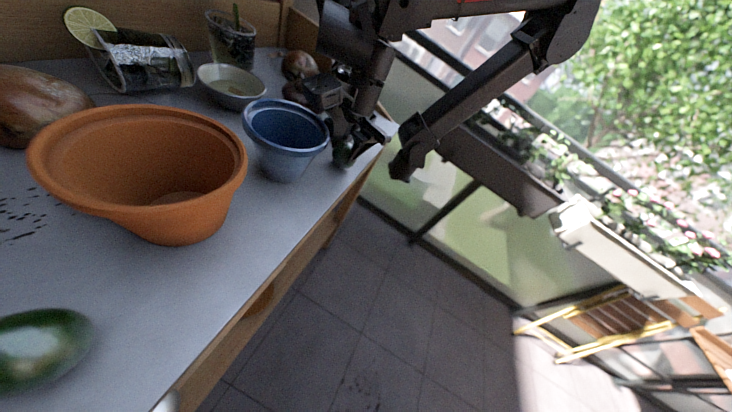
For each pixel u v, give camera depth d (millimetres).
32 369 138
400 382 1049
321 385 914
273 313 993
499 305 1651
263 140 272
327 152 466
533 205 906
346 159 416
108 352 182
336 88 292
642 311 1169
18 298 179
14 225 203
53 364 146
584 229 882
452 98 387
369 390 976
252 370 850
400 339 1173
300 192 370
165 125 227
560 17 283
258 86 440
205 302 229
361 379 988
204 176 275
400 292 1346
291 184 372
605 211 892
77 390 165
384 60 307
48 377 146
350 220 1517
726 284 984
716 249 836
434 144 434
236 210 303
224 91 407
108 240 225
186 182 276
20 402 153
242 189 327
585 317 1305
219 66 412
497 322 1541
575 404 1412
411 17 269
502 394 1237
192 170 268
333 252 1311
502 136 882
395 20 264
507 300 1671
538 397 1325
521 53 325
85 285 199
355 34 278
